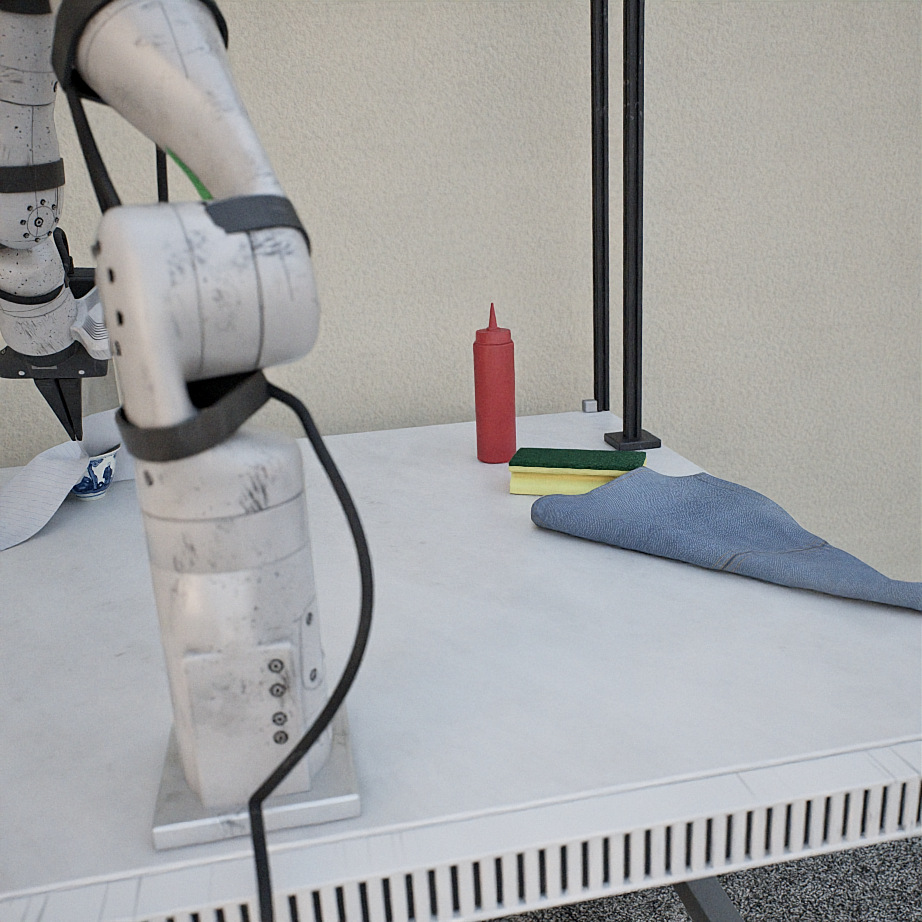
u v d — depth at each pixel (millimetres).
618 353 1524
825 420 1629
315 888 474
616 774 544
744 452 1618
